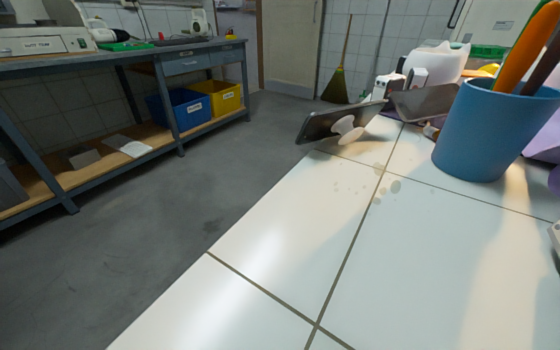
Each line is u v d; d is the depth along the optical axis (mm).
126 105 1876
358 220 211
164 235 1206
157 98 1942
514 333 139
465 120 241
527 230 205
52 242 1162
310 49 2731
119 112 1848
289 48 2876
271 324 139
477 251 185
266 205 225
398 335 136
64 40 1094
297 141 314
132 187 1524
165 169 1701
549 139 347
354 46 2676
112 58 1206
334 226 204
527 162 301
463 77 540
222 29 3544
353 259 177
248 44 3430
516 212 223
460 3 2054
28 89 1392
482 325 142
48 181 1170
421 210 223
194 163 1774
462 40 1378
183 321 140
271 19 2824
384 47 2521
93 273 1029
